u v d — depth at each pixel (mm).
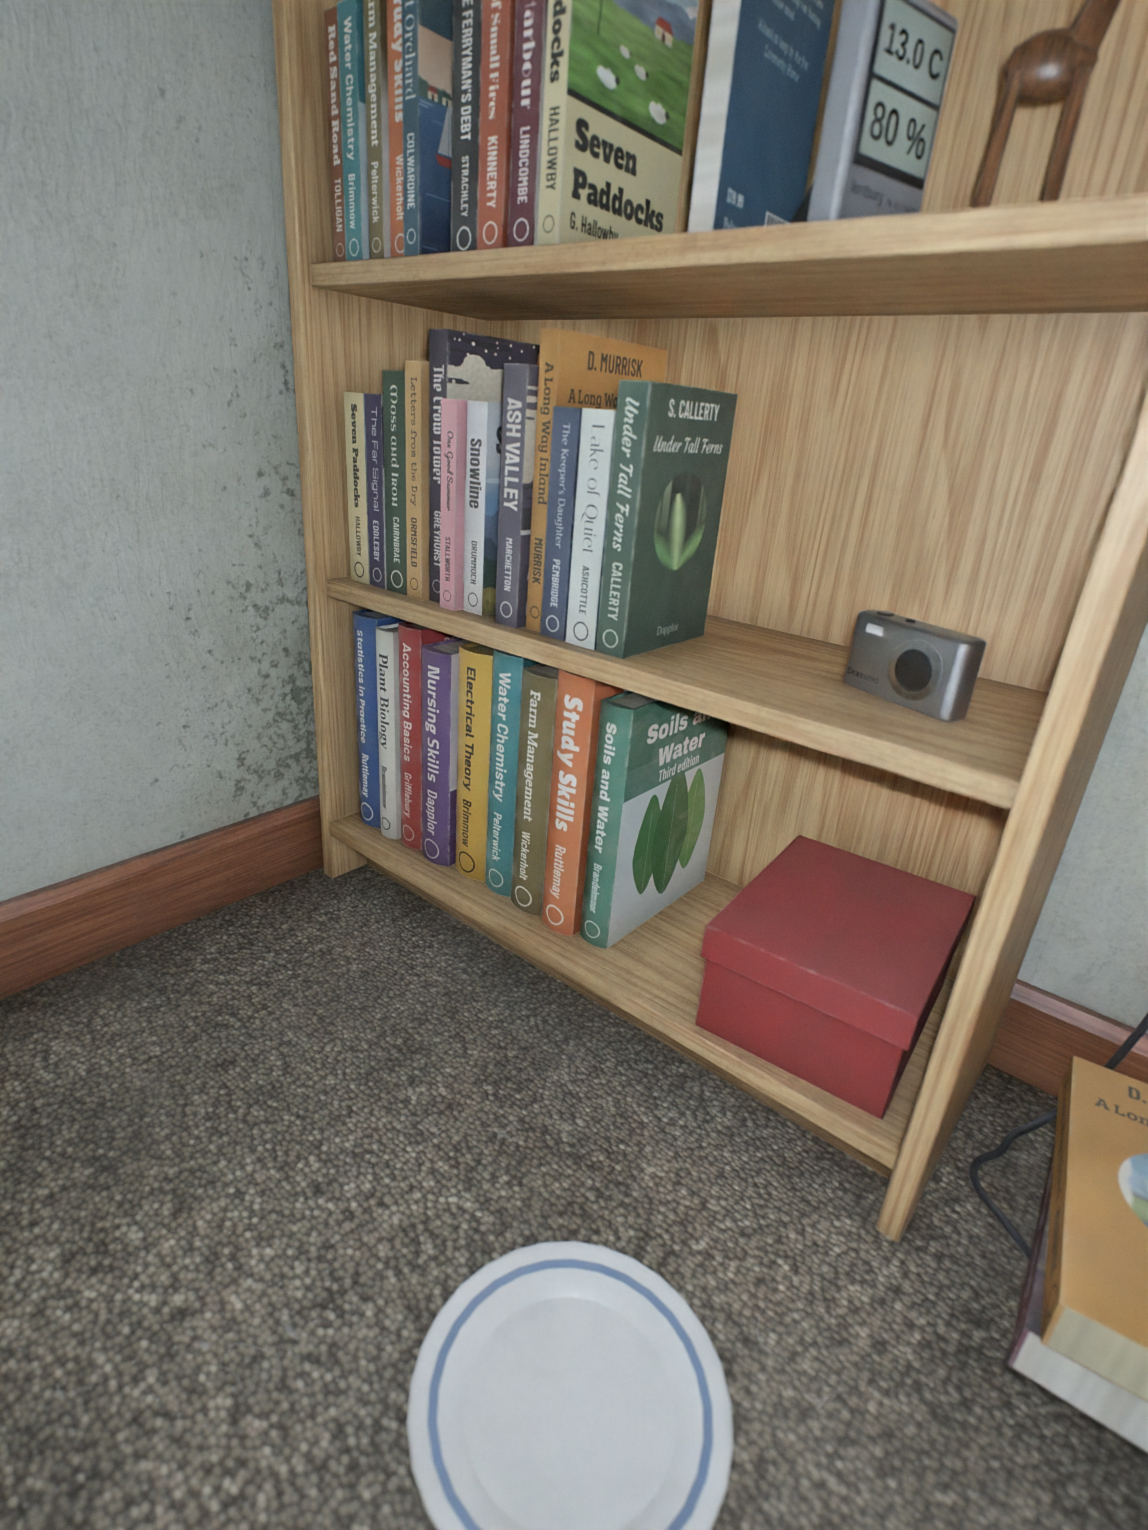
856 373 655
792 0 522
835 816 772
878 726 523
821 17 552
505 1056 716
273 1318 499
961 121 568
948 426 623
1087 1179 511
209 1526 406
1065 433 577
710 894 844
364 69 642
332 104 669
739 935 607
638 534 593
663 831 758
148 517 721
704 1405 459
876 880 698
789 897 662
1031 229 384
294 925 871
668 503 611
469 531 710
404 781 862
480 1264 540
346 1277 526
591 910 736
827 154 444
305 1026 733
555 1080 695
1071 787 504
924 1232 586
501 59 556
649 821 730
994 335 589
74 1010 730
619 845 701
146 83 623
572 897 741
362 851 899
